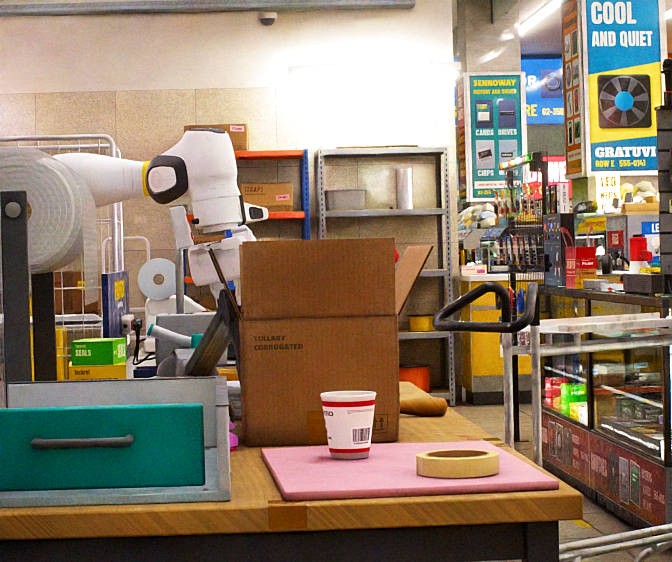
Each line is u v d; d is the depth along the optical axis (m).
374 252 2.550
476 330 4.583
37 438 1.996
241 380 2.646
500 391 12.344
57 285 7.789
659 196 6.266
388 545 2.000
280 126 12.646
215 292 3.045
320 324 2.560
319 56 12.659
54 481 2.016
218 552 1.986
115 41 12.557
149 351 5.962
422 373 12.334
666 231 6.268
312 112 12.661
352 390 2.564
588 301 7.421
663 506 6.196
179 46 12.589
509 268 9.914
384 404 2.568
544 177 8.878
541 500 1.978
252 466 2.325
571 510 1.980
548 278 8.616
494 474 2.093
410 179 12.410
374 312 2.565
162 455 2.024
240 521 1.955
